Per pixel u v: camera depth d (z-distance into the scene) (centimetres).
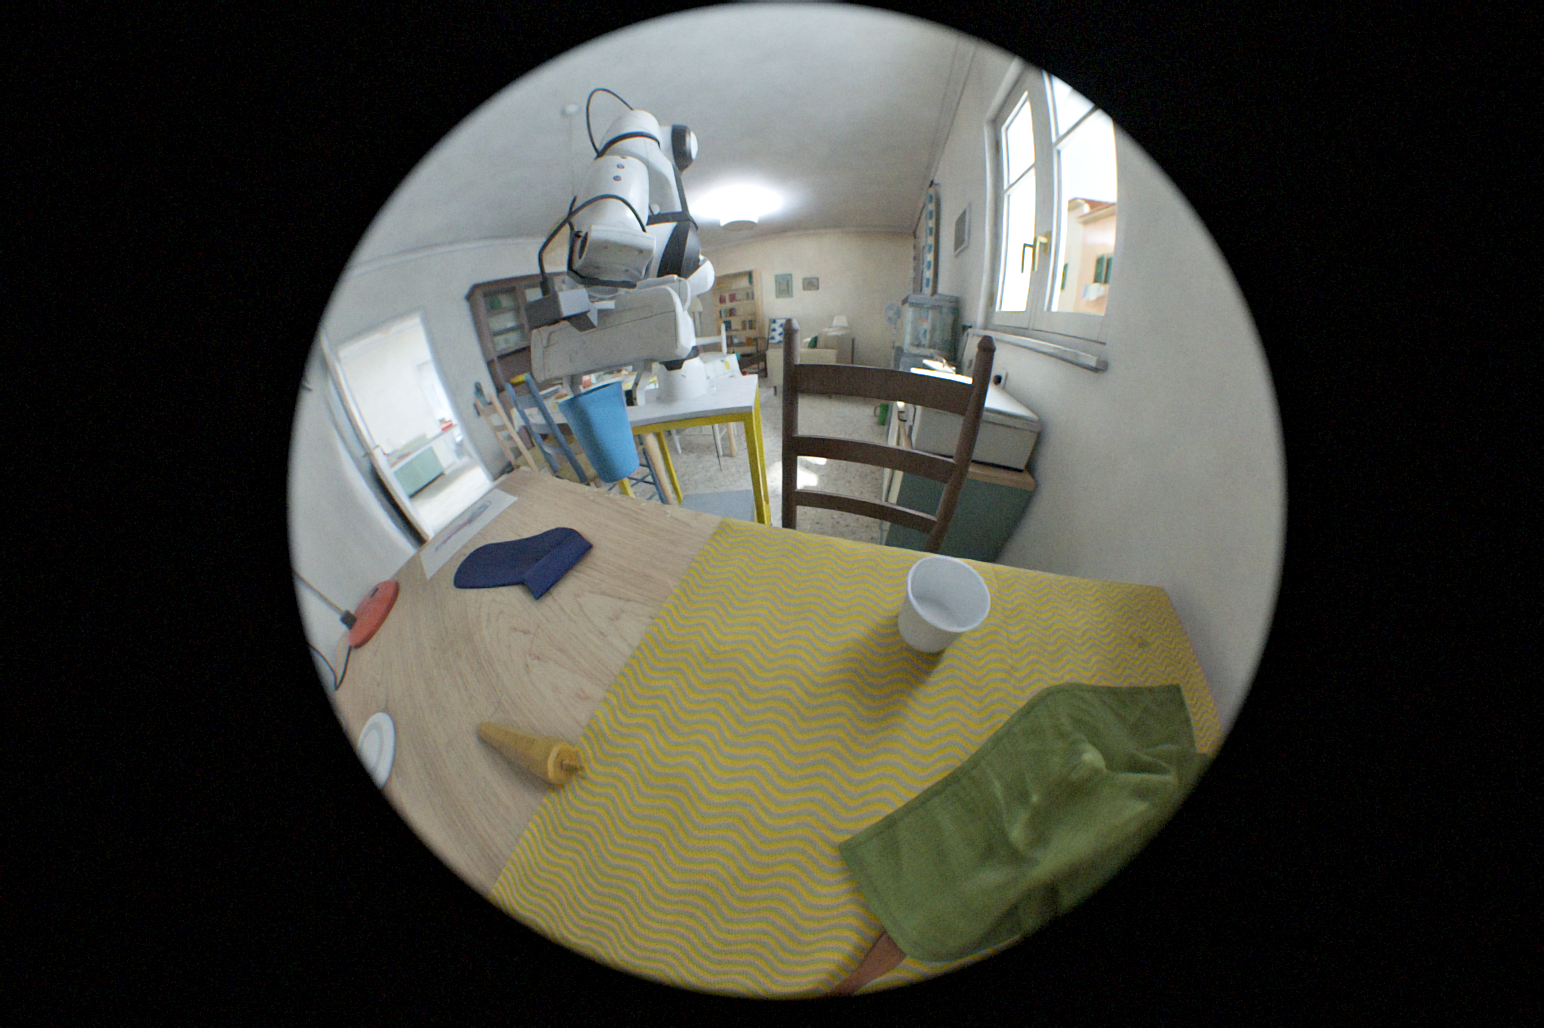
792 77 45.2
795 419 50.0
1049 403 52.1
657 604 22.7
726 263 418.3
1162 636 11.2
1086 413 37.7
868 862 6.9
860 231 324.6
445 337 117.5
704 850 7.8
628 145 16.5
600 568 26.0
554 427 82.5
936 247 171.5
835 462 189.9
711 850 7.8
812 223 315.0
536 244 163.2
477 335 149.8
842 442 49.5
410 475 194.5
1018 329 71.9
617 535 30.4
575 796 8.8
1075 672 13.1
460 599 20.0
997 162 46.6
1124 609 15.5
